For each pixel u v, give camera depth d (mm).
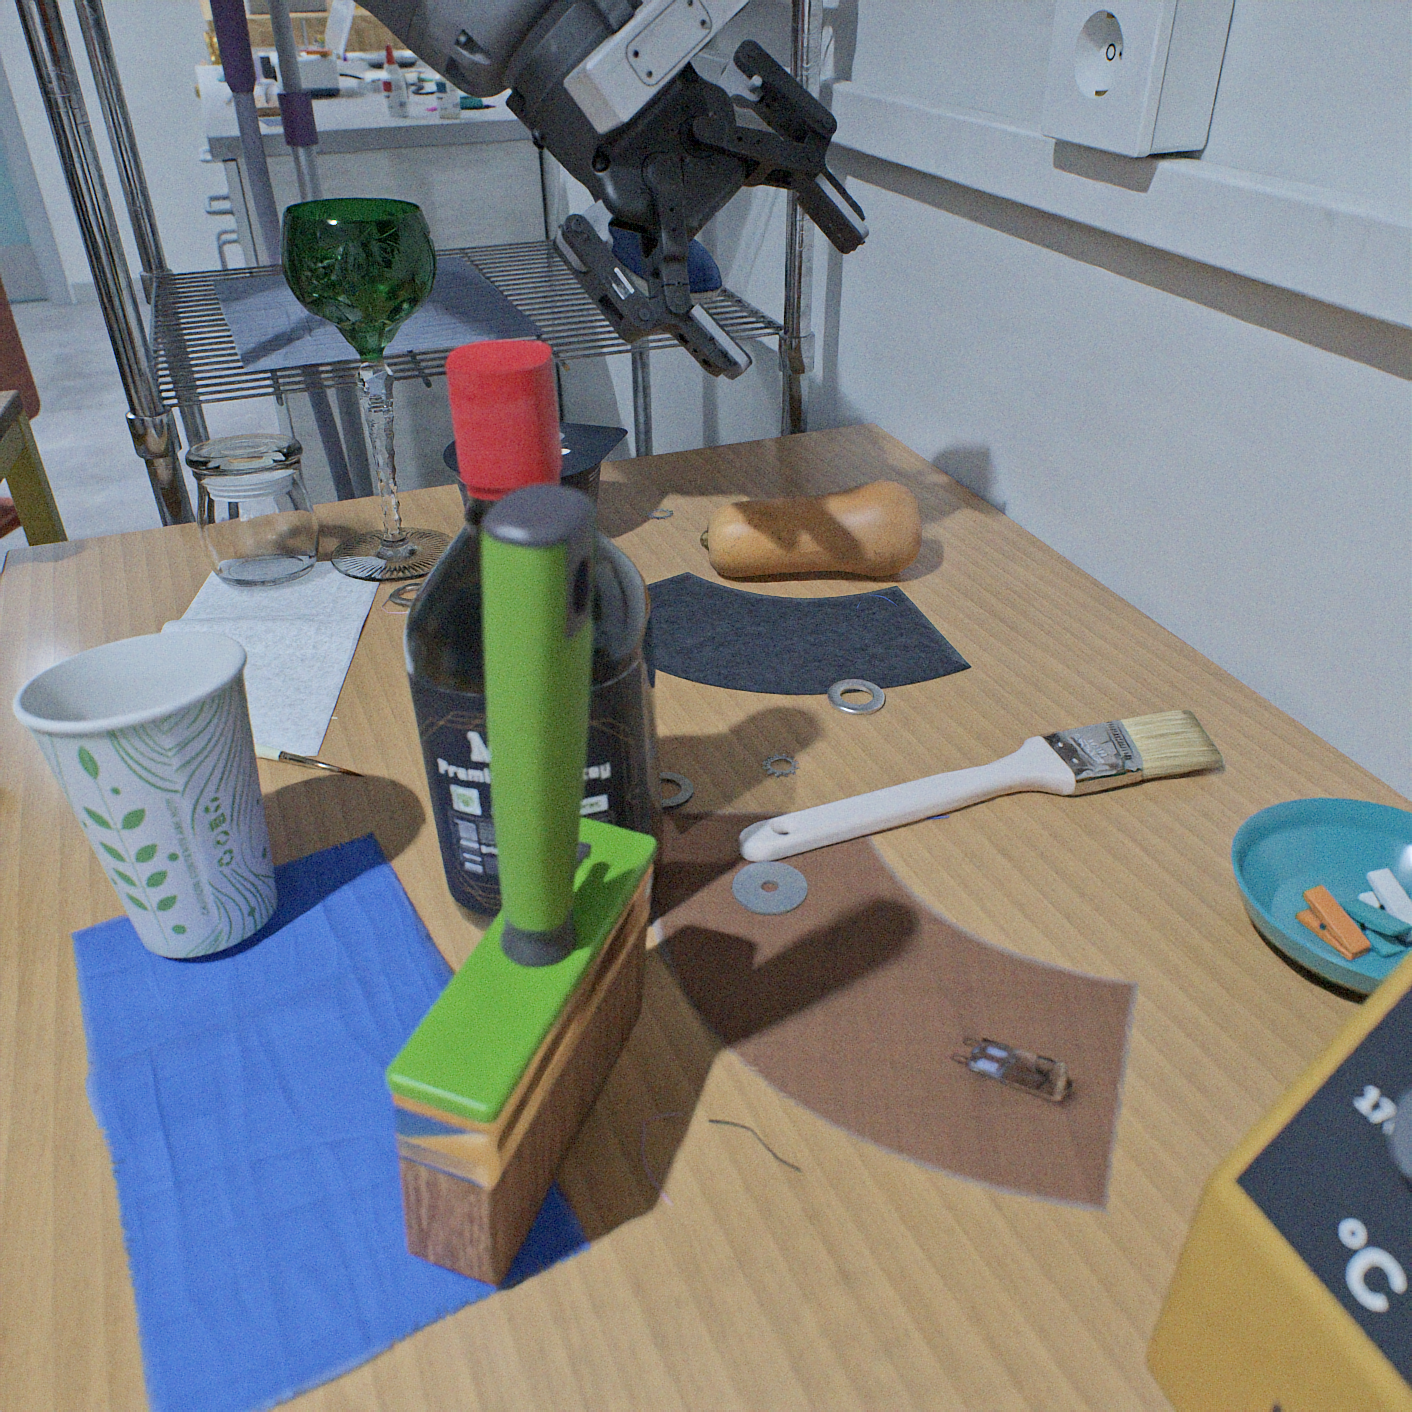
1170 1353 302
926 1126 403
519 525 272
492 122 1778
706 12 483
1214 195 568
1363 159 519
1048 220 728
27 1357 342
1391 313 492
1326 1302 246
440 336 976
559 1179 389
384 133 1735
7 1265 365
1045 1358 339
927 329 886
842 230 587
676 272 549
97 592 736
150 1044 435
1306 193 525
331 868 516
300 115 1371
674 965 466
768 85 564
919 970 463
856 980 459
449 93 1773
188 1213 378
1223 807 548
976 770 552
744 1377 335
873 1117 406
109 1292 358
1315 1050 430
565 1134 383
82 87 4046
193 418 1250
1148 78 569
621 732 427
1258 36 557
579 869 387
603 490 862
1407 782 563
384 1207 379
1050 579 739
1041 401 772
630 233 1068
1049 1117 406
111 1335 347
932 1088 416
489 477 394
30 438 1037
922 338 895
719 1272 361
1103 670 649
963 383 854
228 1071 417
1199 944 475
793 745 592
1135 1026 440
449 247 1852
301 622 689
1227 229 565
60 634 693
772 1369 337
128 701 474
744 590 731
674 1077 423
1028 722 608
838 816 526
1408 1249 236
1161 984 457
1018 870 513
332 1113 410
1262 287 585
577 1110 390
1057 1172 388
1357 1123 251
